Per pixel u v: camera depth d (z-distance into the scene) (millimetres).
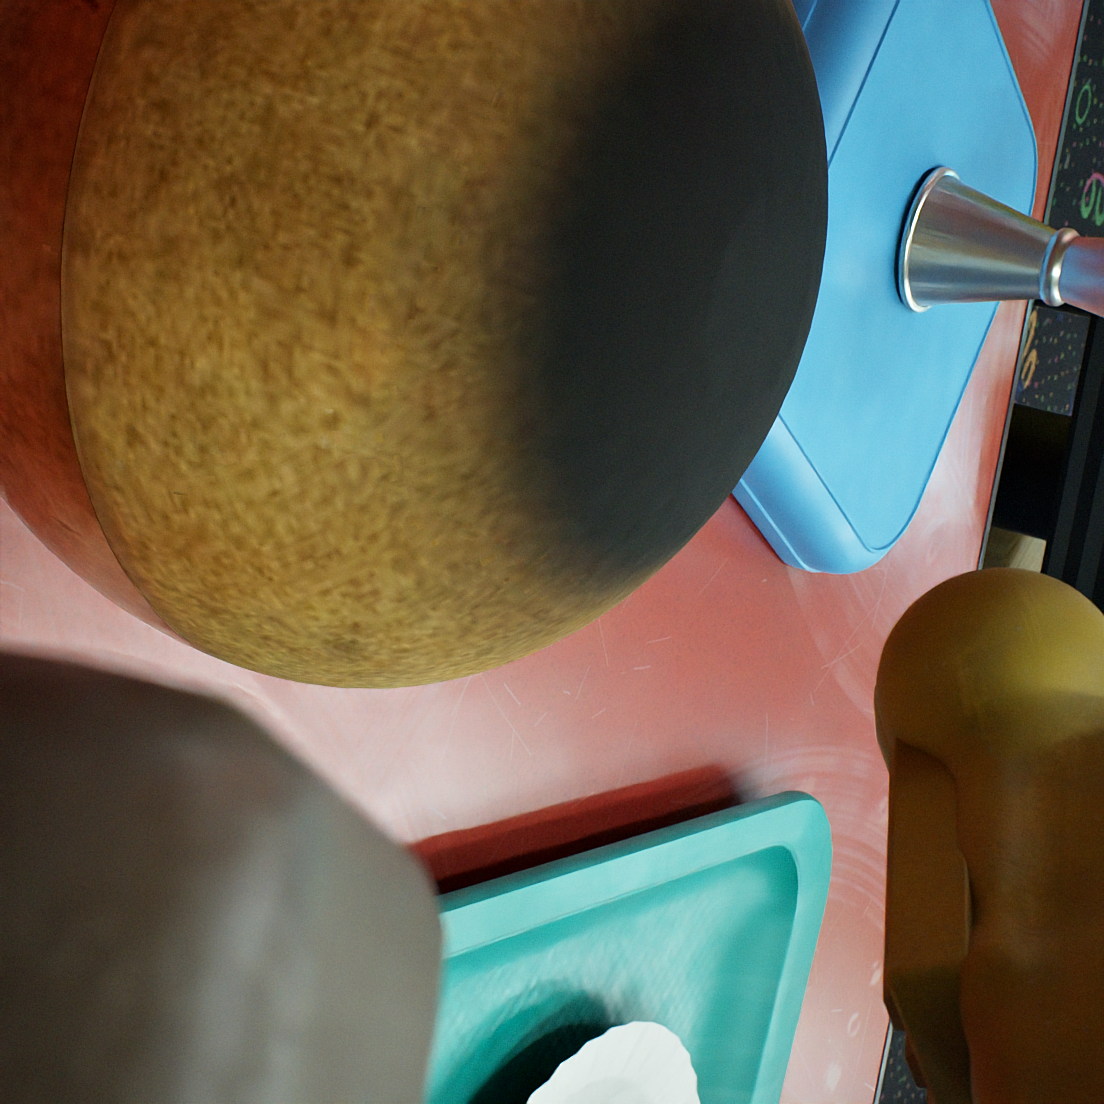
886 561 799
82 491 300
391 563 297
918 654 167
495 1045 628
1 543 413
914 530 815
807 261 321
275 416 282
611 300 288
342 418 282
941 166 680
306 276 275
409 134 274
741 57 301
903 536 807
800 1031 849
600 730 641
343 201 274
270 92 273
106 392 287
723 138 296
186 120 274
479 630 315
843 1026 890
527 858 623
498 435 289
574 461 296
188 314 278
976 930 148
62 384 290
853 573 775
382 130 273
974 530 871
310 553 295
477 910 563
